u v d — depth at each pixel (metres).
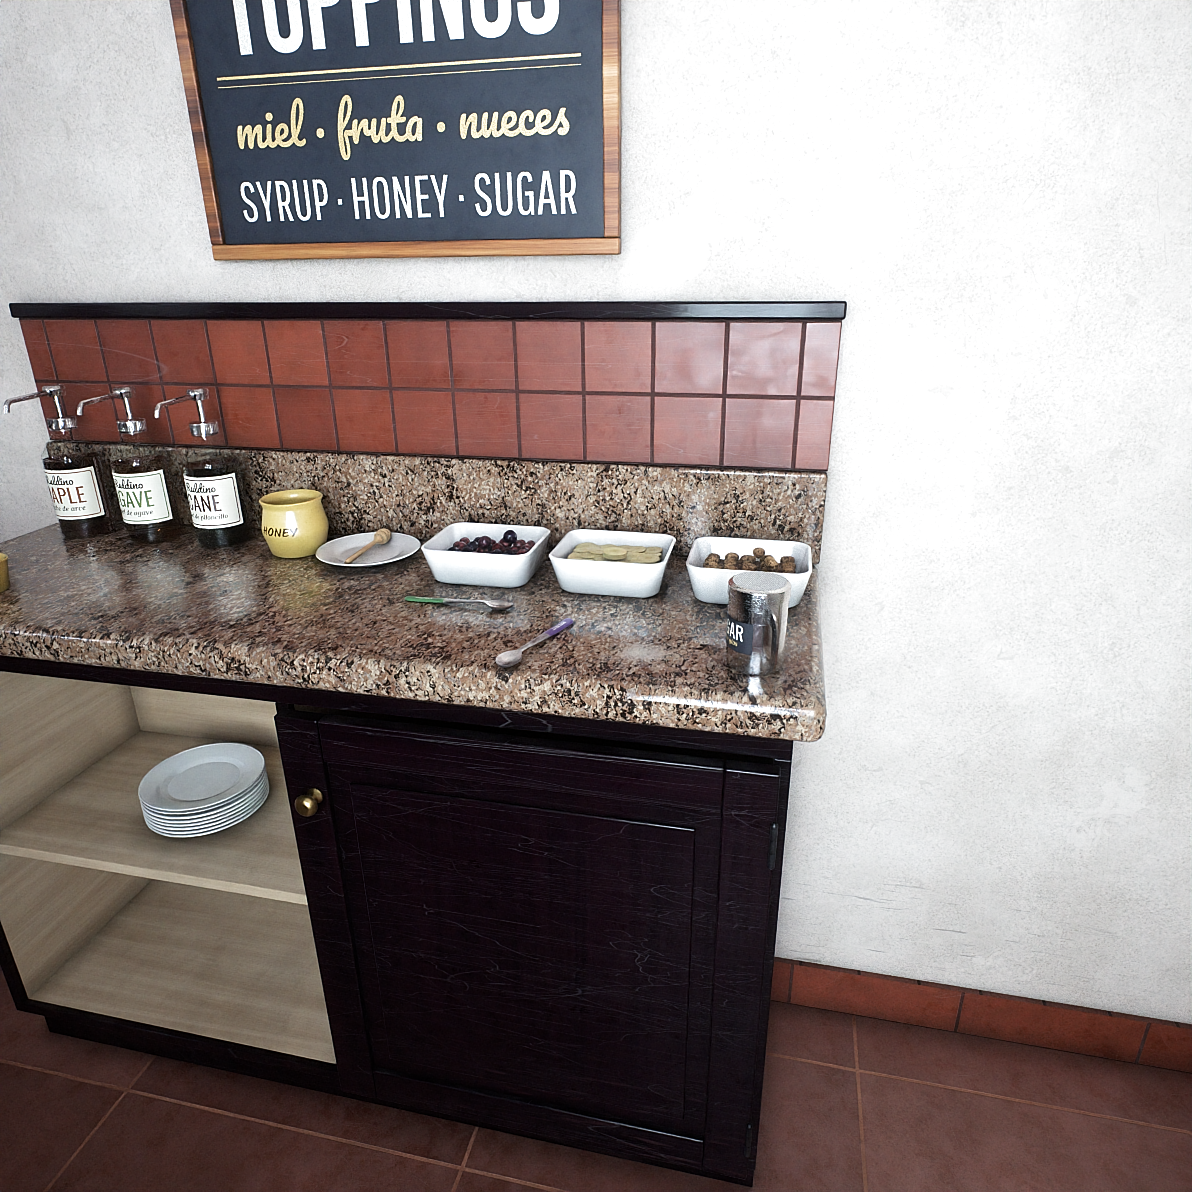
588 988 1.114
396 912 1.142
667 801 0.969
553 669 0.939
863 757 1.373
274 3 1.136
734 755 1.401
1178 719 1.234
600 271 1.183
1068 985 1.446
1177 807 1.284
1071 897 1.382
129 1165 1.318
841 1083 1.434
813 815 1.436
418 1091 1.269
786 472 1.208
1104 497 1.144
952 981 1.498
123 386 1.326
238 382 1.365
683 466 1.249
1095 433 1.117
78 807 1.451
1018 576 1.209
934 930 1.467
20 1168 1.316
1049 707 1.271
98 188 1.307
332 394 1.335
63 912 1.536
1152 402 1.089
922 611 1.260
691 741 0.960
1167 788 1.276
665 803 0.971
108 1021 1.428
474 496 1.330
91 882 1.595
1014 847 1.372
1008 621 1.237
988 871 1.399
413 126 1.154
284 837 1.368
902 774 1.369
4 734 1.390
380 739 1.032
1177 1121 1.364
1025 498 1.168
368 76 1.143
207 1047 1.389
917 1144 1.334
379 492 1.365
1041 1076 1.441
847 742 1.370
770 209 1.106
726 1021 1.075
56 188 1.323
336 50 1.140
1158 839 1.310
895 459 1.188
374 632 1.039
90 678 1.137
